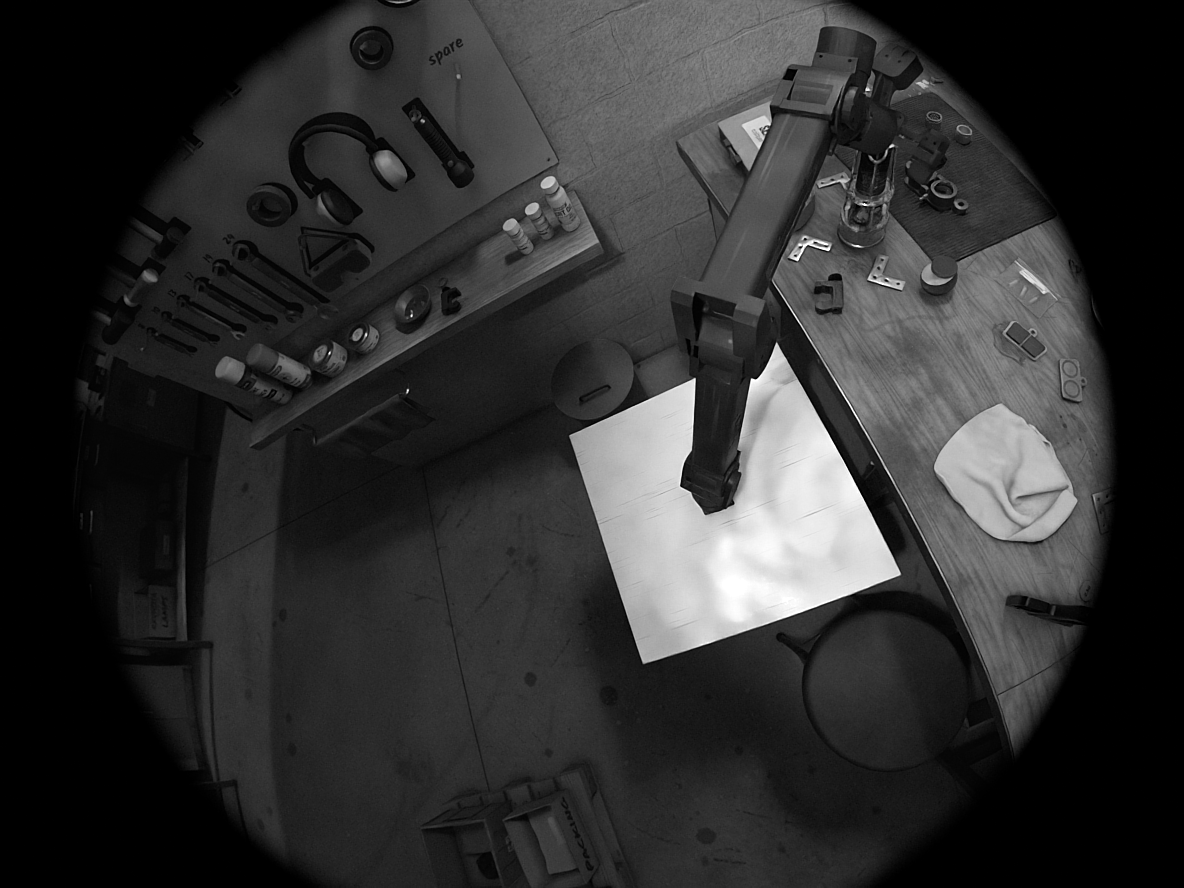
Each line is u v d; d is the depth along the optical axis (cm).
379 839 168.5
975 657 56.1
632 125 96.1
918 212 73.8
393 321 116.4
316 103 70.6
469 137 86.5
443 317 110.0
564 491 183.6
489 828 128.9
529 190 104.1
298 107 69.9
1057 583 53.0
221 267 90.0
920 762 73.1
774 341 46.1
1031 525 55.3
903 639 80.2
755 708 138.8
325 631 207.3
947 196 69.6
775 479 75.0
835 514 70.3
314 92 68.7
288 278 101.3
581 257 100.7
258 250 92.1
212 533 261.0
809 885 116.7
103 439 214.1
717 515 76.7
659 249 134.0
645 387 183.8
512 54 75.9
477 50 72.0
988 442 61.1
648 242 130.2
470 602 184.5
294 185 82.7
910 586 132.9
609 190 110.5
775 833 125.6
